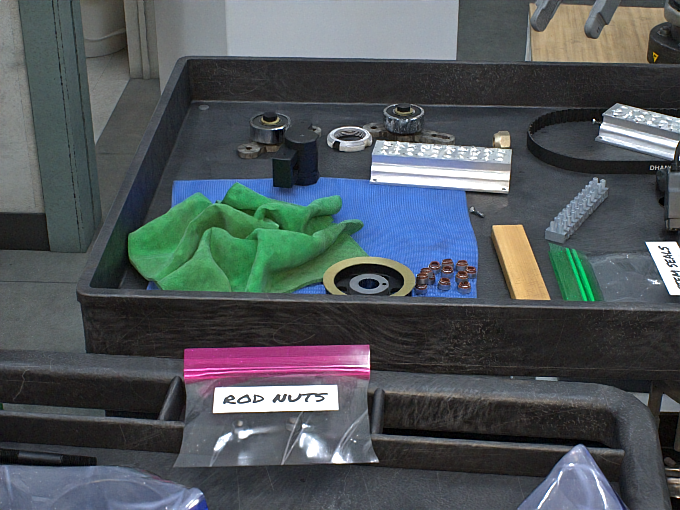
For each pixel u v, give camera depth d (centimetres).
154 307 123.9
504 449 103.3
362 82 179.7
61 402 114.5
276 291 135.5
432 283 136.9
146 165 152.1
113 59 412.5
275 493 102.5
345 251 143.0
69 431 107.2
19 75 281.2
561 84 178.2
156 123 159.6
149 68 396.4
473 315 122.4
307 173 157.4
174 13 304.7
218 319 124.6
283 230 135.6
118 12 412.8
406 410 110.8
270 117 166.7
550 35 225.1
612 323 122.3
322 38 280.0
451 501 101.6
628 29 227.8
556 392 109.4
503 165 156.7
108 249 133.2
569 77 177.7
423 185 157.4
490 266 141.1
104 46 413.9
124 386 112.8
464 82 178.9
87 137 300.1
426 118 176.9
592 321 122.3
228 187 157.9
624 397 108.7
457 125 174.8
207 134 172.5
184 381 112.0
